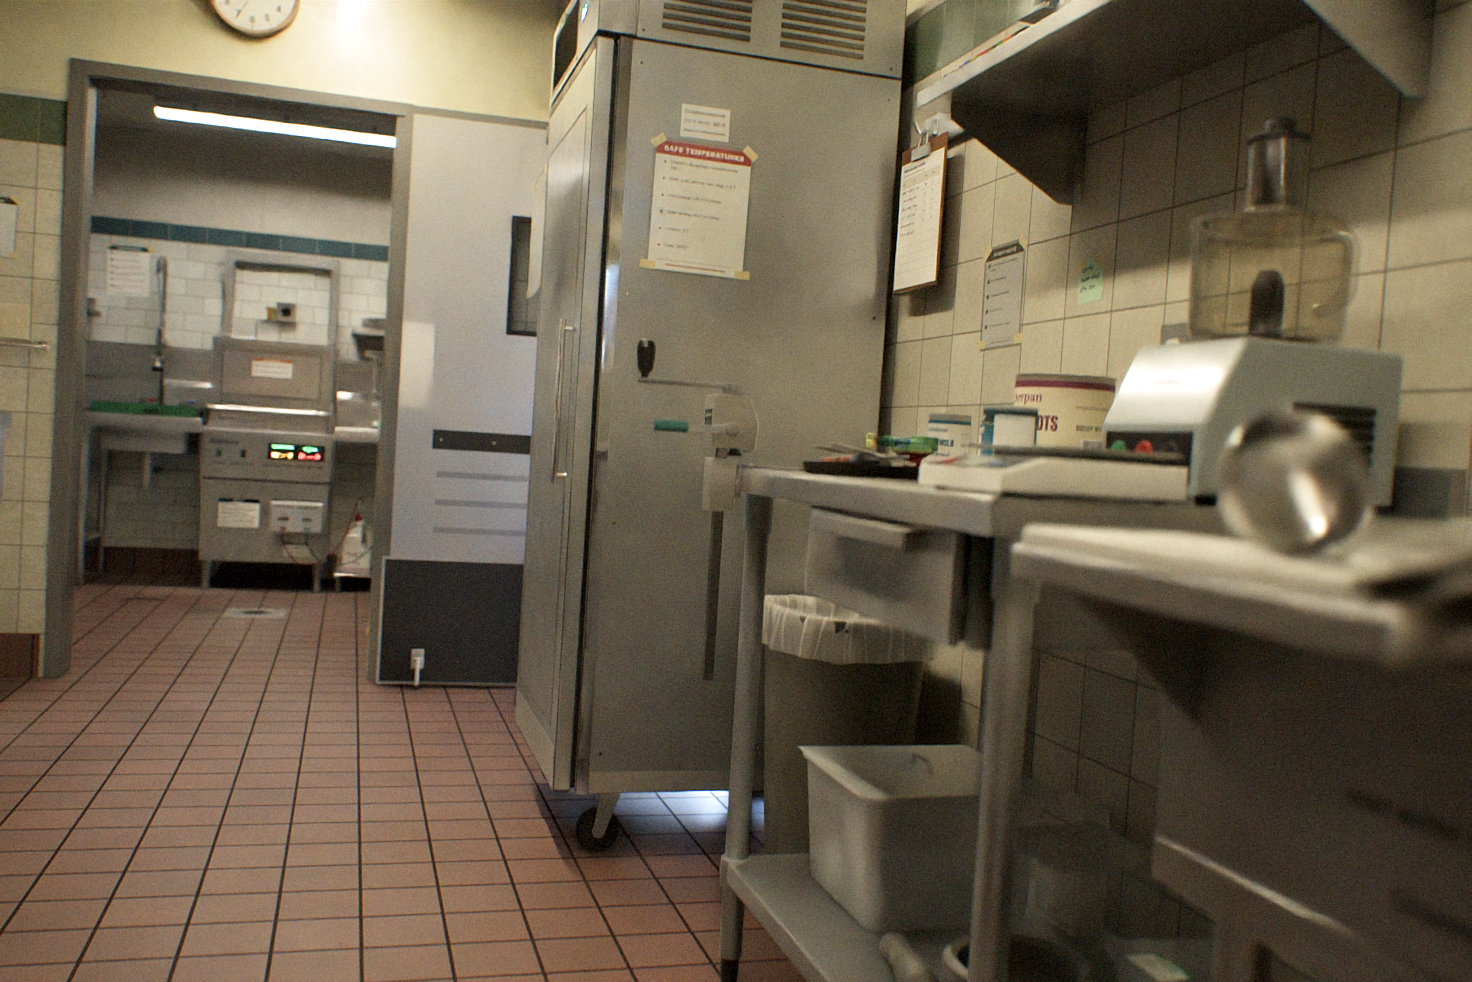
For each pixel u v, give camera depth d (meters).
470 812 3.152
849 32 2.916
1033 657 2.347
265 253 7.397
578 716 2.830
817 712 2.533
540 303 3.398
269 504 6.894
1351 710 0.804
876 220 2.959
